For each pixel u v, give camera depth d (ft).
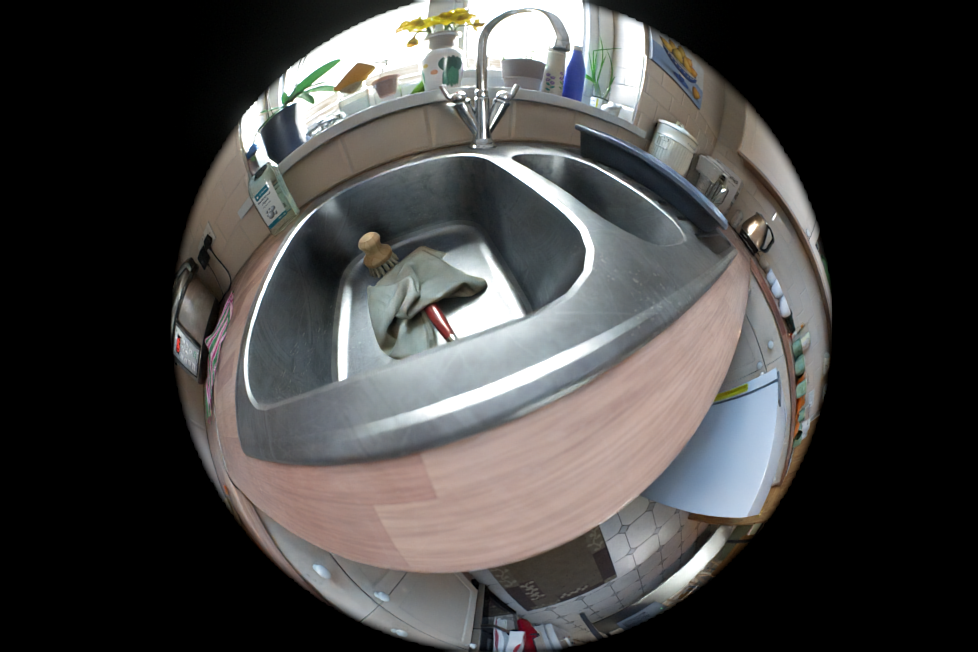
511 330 0.252
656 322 0.259
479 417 0.193
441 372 0.221
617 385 0.222
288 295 0.455
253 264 0.445
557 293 0.538
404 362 0.227
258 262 0.435
